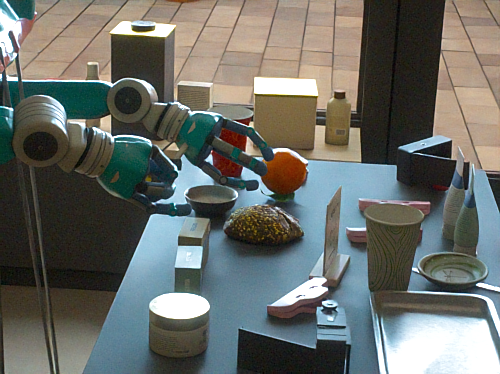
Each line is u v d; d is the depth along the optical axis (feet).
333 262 5.499
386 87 11.460
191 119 5.855
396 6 11.195
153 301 4.728
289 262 5.581
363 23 11.330
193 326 4.622
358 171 6.871
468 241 5.638
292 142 10.824
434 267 5.493
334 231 5.444
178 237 5.330
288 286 5.325
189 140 5.826
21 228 11.152
